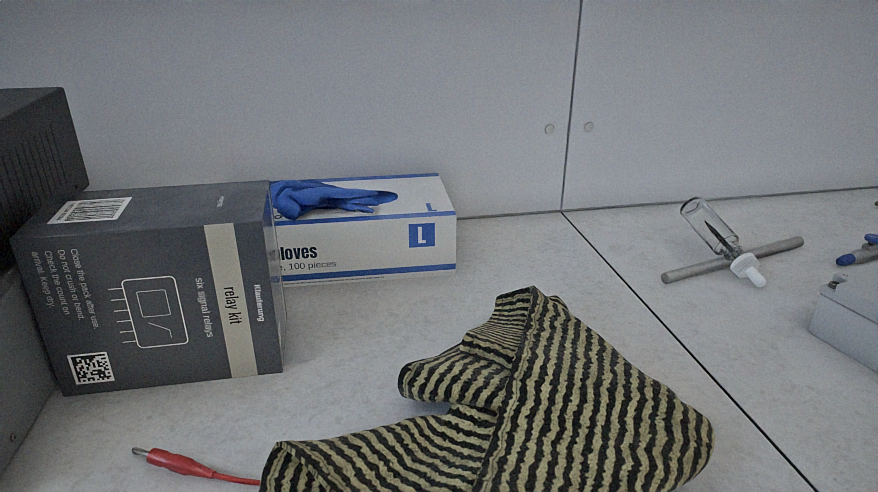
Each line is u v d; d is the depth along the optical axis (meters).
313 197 0.589
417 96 0.688
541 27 0.679
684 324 0.557
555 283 0.623
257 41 0.633
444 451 0.397
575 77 0.711
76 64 0.613
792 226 0.745
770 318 0.565
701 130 0.771
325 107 0.675
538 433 0.382
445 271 0.636
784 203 0.810
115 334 0.453
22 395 0.422
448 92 0.692
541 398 0.395
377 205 0.617
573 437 0.381
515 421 0.388
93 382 0.468
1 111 0.454
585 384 0.402
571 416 0.389
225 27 0.622
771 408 0.457
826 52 0.754
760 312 0.574
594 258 0.672
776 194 0.831
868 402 0.463
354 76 0.666
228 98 0.653
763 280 0.608
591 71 0.711
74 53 0.608
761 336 0.540
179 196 0.476
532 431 0.383
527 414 0.390
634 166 0.776
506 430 0.385
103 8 0.596
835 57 0.759
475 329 0.462
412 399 0.440
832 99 0.785
